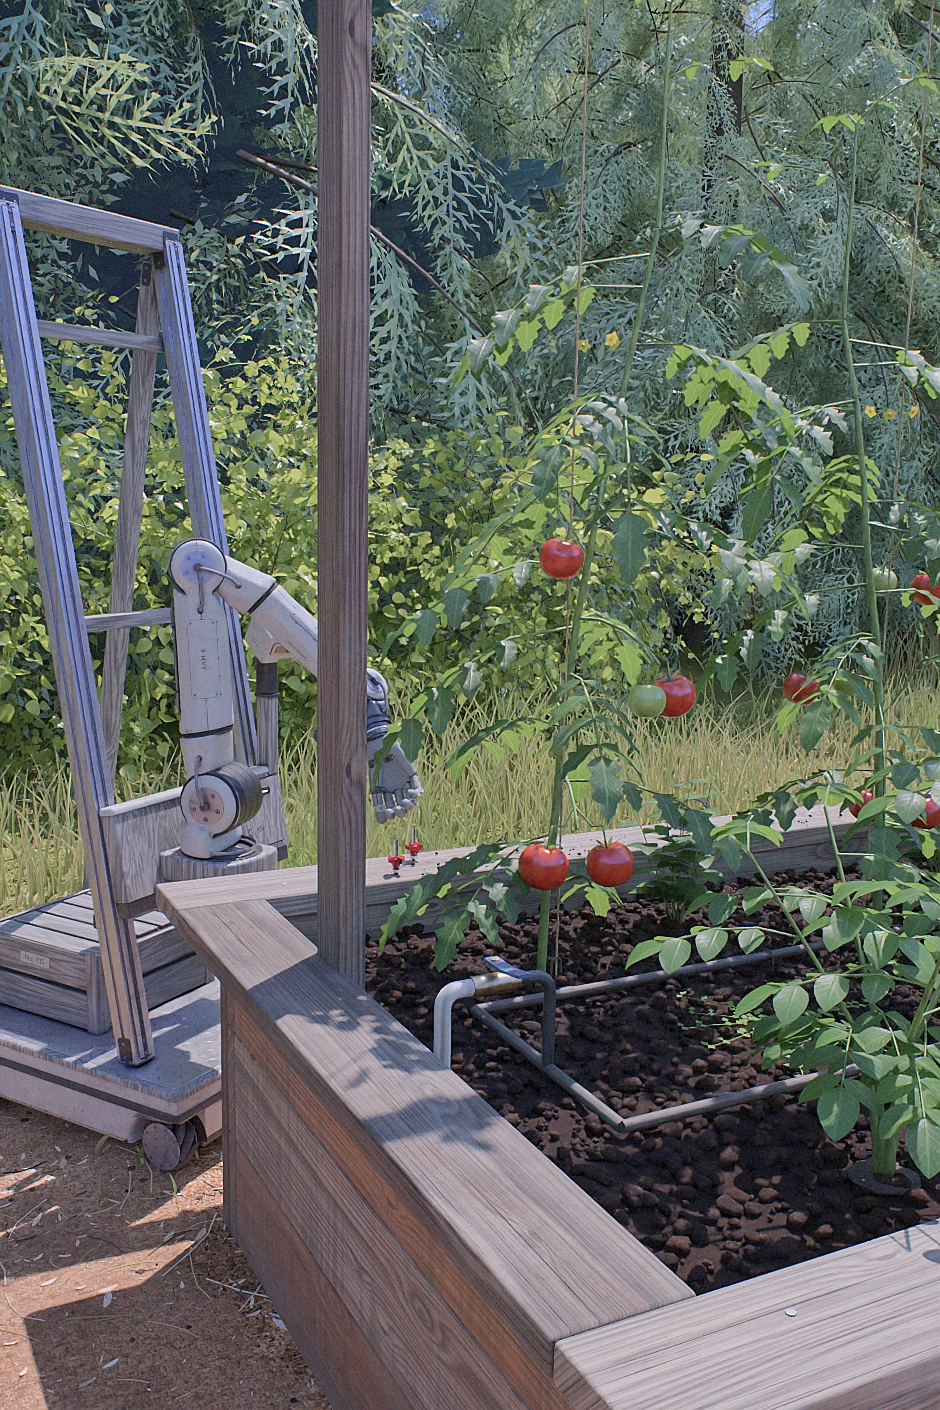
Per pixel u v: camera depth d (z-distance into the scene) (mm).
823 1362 985
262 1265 2017
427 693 1852
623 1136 1521
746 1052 1747
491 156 9548
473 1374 1352
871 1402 973
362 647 1682
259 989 1685
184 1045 2480
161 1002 2666
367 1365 1631
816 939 2205
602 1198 1369
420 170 6806
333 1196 1705
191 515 2678
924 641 8723
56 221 2375
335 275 1608
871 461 2198
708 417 2051
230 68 7388
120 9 6618
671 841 2224
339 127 1568
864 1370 977
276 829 2695
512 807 4358
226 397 5020
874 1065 1312
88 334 2487
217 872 2340
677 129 8293
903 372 2106
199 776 2361
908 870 1427
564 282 1894
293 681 5343
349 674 1680
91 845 2362
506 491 5626
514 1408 1273
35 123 5935
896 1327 1028
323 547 1702
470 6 9387
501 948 2104
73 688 2326
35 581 5433
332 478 1659
